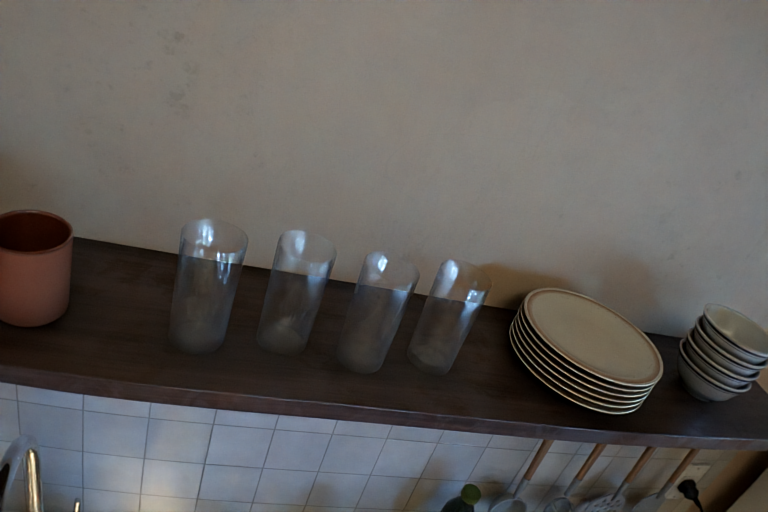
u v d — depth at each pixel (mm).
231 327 648
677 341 967
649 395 796
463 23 643
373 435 980
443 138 714
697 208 841
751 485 1214
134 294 645
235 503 1020
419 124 699
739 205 852
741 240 891
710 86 735
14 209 671
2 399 811
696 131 769
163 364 569
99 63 602
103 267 668
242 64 628
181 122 651
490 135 723
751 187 837
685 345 838
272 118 666
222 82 635
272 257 767
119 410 857
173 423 889
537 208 794
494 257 828
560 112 722
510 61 676
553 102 713
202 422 898
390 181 734
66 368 525
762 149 803
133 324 604
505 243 818
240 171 694
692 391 822
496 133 723
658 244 866
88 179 668
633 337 793
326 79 652
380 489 1065
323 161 704
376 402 616
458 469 1071
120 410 857
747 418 821
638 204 819
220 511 1026
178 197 699
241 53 622
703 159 796
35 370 511
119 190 682
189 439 914
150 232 718
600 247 850
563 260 852
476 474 1089
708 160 798
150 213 705
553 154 753
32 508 841
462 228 792
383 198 746
